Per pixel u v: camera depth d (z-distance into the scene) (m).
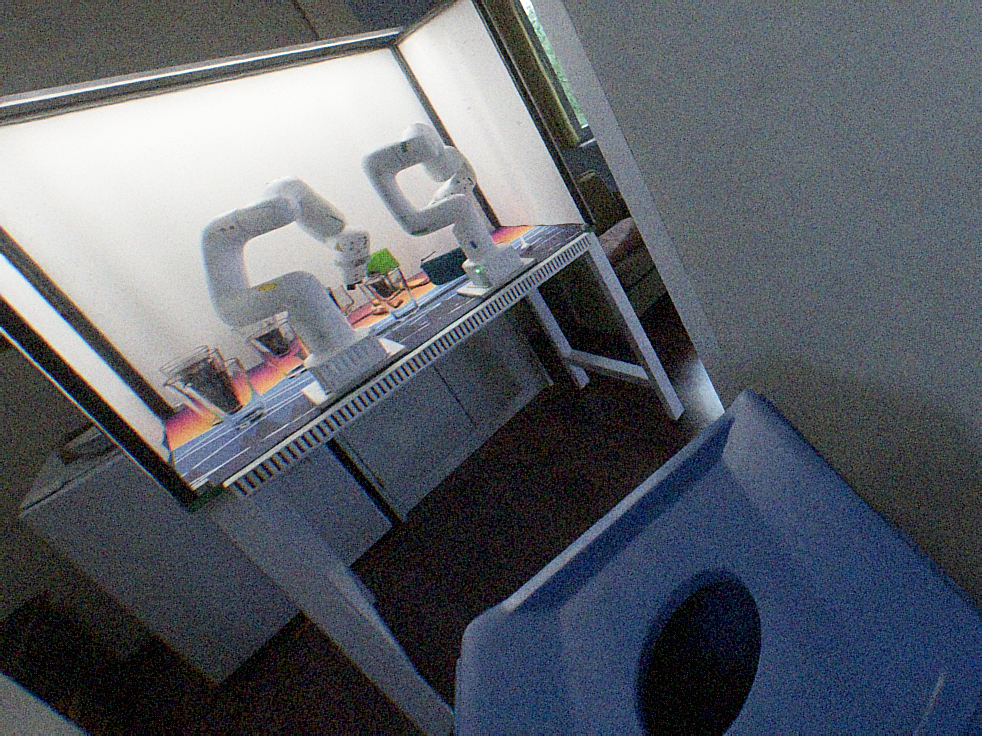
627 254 2.463
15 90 1.500
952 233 0.582
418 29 1.637
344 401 1.008
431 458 1.885
